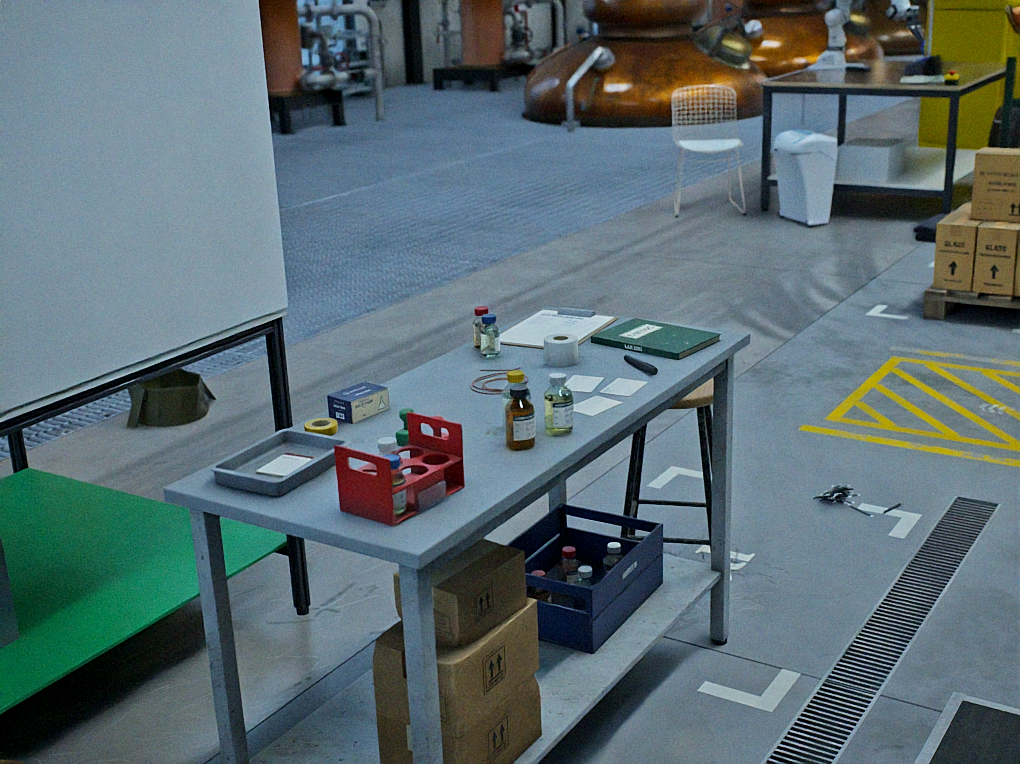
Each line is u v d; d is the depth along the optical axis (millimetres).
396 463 2225
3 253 2660
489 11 16661
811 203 8294
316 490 2382
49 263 2761
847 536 4066
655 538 3266
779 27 16447
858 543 4016
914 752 2987
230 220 3208
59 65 2713
